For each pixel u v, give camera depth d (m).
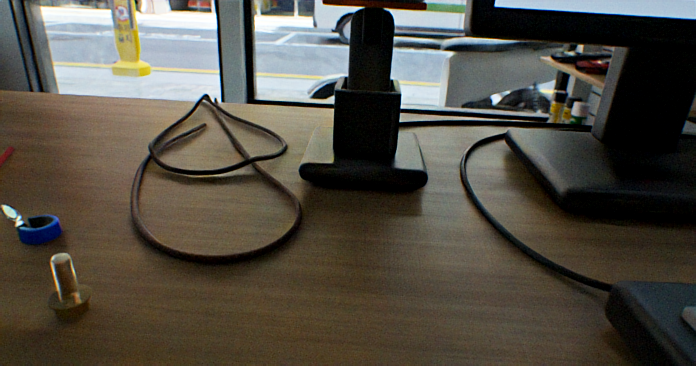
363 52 0.338
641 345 0.185
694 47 0.322
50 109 0.506
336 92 0.343
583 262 0.266
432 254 0.267
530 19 0.318
